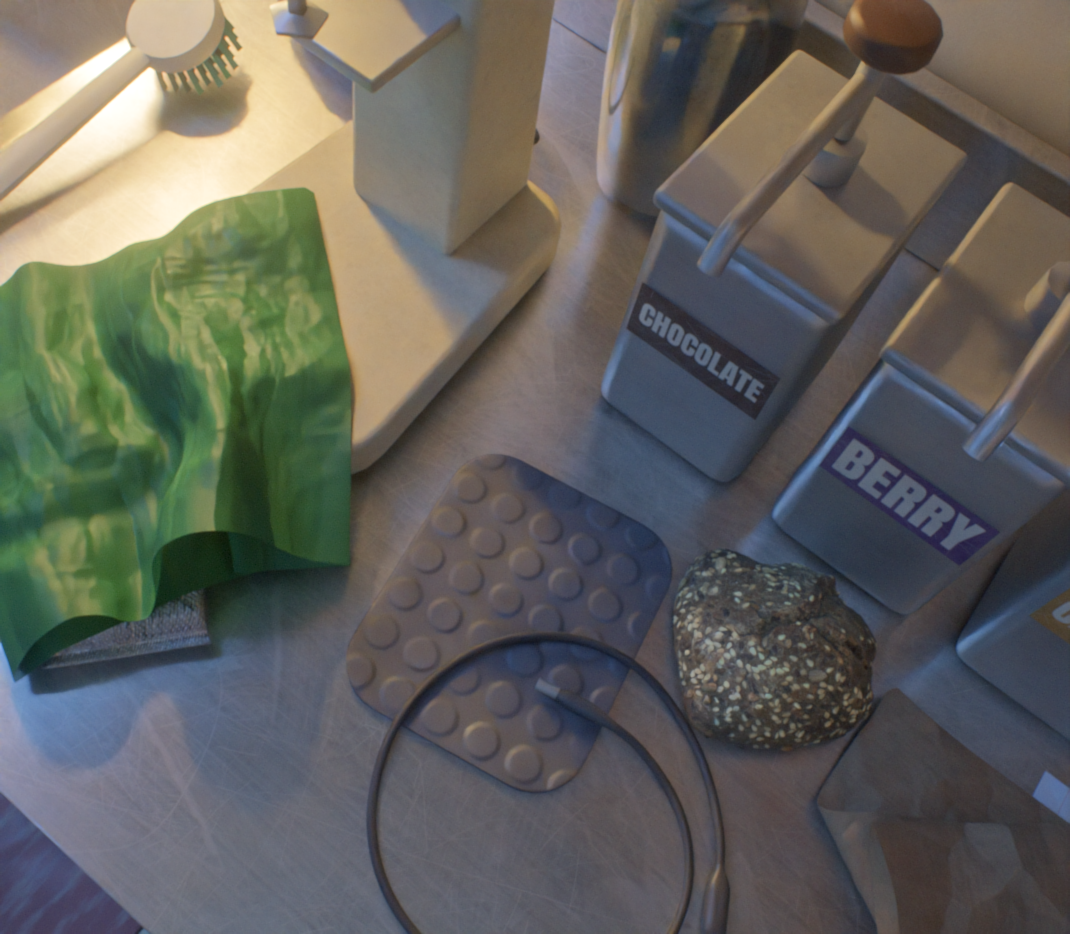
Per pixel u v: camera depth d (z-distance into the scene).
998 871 0.535
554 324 0.677
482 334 0.639
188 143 0.706
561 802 0.545
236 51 0.748
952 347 0.476
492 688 0.562
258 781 0.532
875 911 0.520
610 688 0.570
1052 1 0.605
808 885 0.542
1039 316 0.482
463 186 0.593
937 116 0.658
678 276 0.529
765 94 0.533
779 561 0.622
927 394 0.481
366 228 0.642
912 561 0.565
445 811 0.536
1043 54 0.628
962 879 0.529
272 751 0.539
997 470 0.482
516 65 0.555
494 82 0.546
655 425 0.630
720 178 0.504
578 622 0.585
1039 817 0.570
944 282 0.492
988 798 0.571
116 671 0.547
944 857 0.532
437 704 0.555
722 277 0.509
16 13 0.983
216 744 0.537
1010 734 0.591
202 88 0.729
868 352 0.698
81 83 0.716
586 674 0.572
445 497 0.609
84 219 0.669
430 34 0.491
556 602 0.588
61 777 0.521
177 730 0.538
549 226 0.660
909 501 0.533
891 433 0.509
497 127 0.582
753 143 0.517
